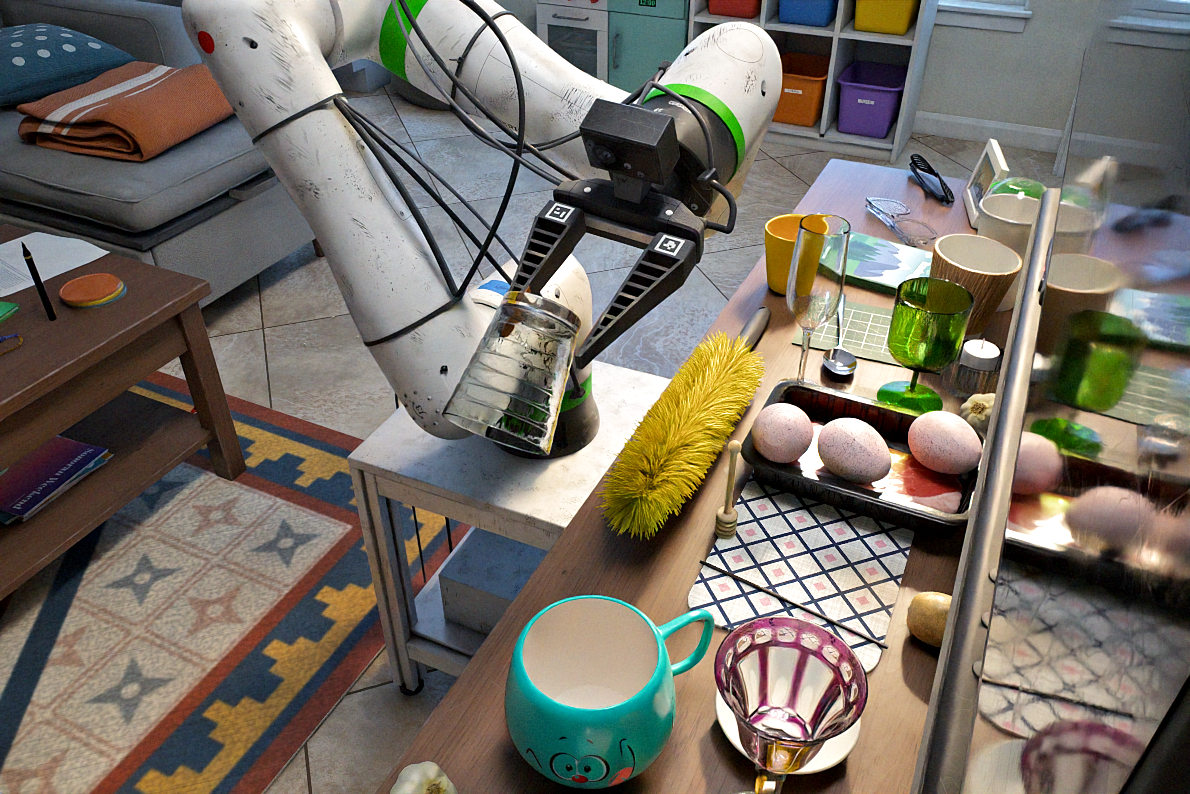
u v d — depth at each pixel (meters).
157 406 1.903
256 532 1.783
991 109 3.419
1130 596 0.174
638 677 0.696
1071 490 0.279
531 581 0.835
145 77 2.402
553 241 0.735
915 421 0.914
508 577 1.359
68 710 1.459
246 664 1.530
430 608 1.441
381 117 3.736
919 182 1.574
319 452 1.982
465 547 1.409
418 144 3.488
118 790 1.348
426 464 1.191
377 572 1.322
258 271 2.433
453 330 0.955
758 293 1.263
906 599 0.816
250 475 1.921
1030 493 0.386
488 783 0.674
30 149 2.220
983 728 0.328
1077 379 0.337
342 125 0.905
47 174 2.136
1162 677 0.141
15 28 2.613
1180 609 0.141
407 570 1.349
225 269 2.325
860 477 0.870
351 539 1.767
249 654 1.546
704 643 0.715
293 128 0.882
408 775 0.637
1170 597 0.148
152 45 2.713
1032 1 3.180
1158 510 0.171
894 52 3.422
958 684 0.520
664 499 0.829
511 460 1.197
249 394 2.167
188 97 2.274
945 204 1.500
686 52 0.812
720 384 0.971
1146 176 0.306
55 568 1.708
